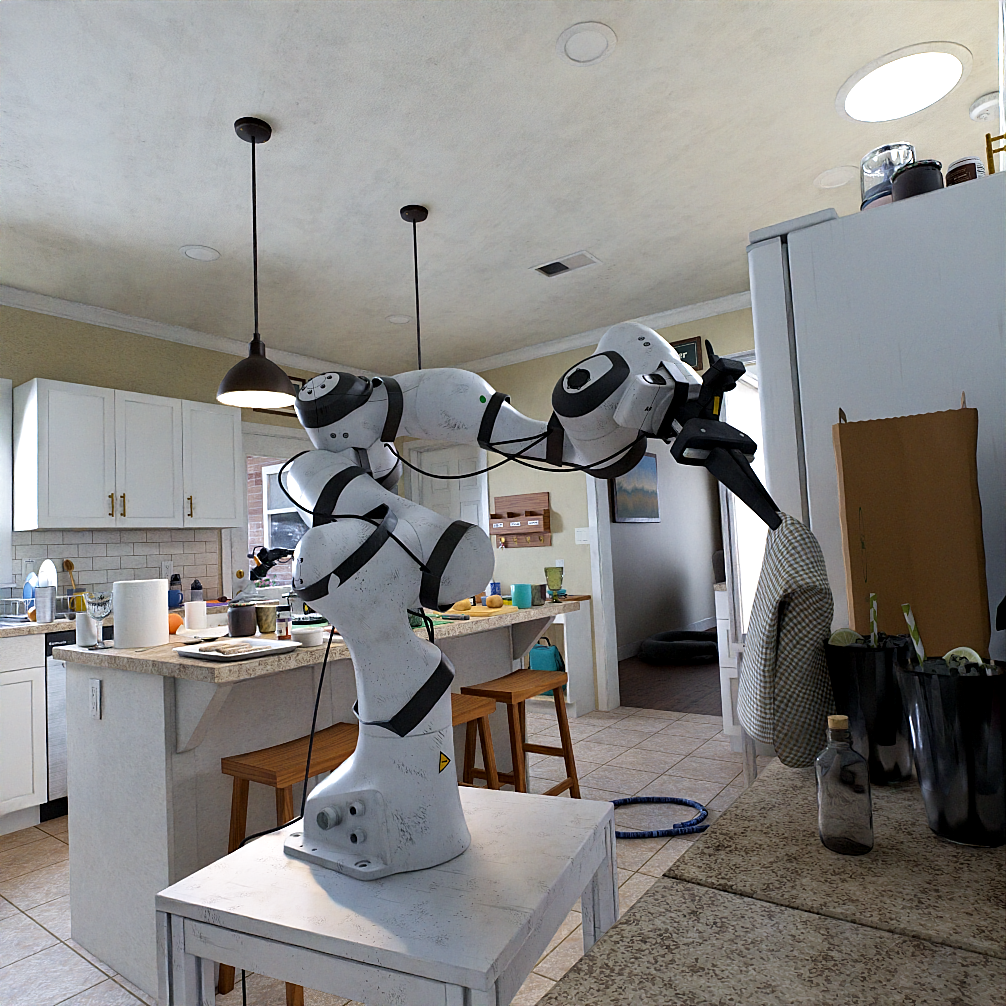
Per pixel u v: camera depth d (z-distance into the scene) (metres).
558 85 2.207
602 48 2.040
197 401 4.421
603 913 0.865
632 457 0.950
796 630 0.683
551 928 0.685
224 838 1.899
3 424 3.515
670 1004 0.359
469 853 0.772
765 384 1.344
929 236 1.182
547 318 4.497
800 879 0.484
